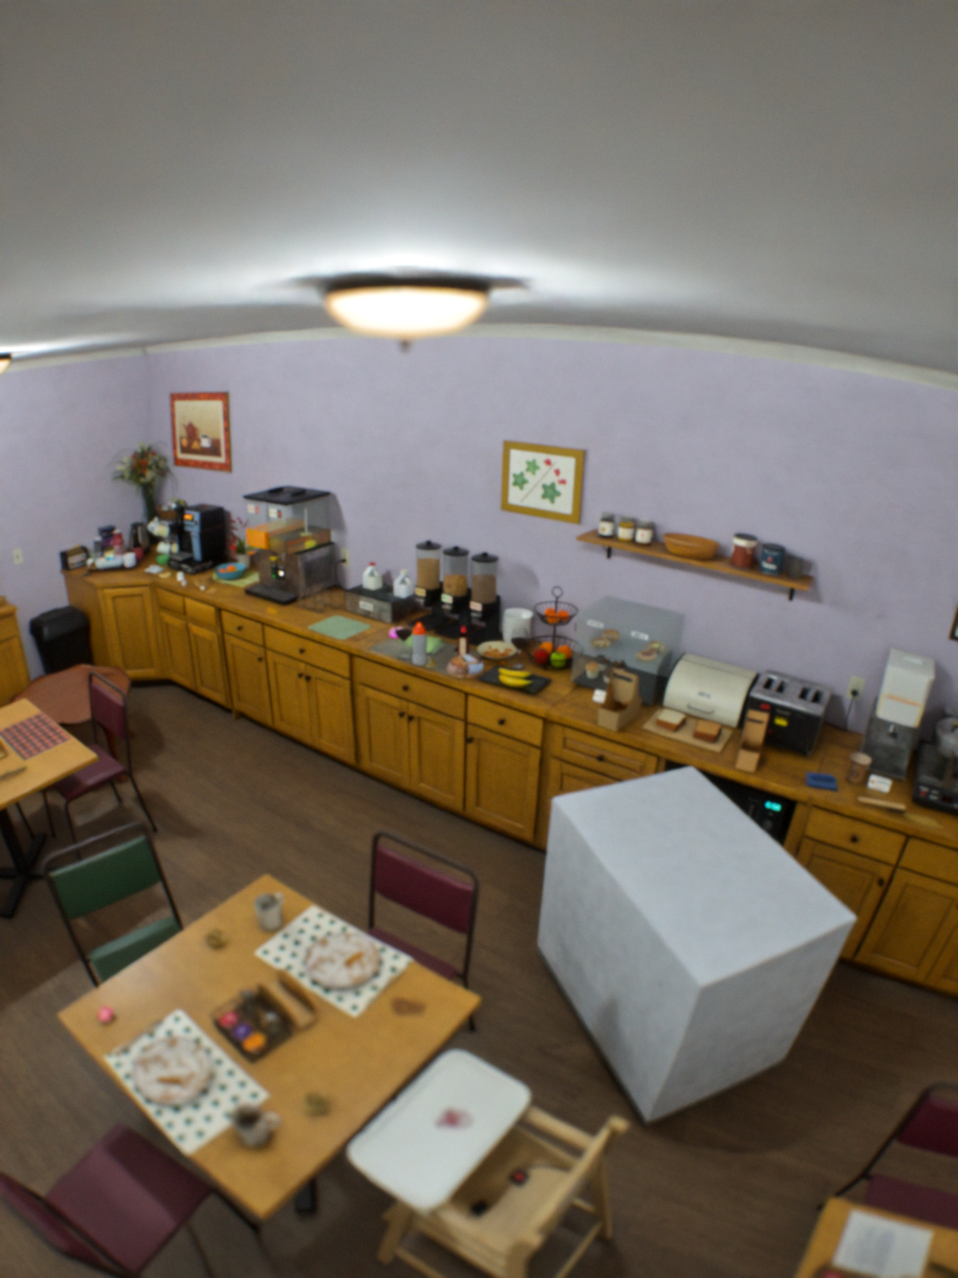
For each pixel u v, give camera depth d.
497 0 0.172
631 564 3.453
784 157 0.317
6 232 0.434
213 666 4.651
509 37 0.204
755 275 0.824
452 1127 1.525
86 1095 2.091
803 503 2.879
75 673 4.253
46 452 4.591
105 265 0.720
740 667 3.251
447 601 3.867
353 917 3.179
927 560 2.643
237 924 2.134
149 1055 1.604
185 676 4.941
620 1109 2.266
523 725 3.339
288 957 2.026
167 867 3.376
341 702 4.035
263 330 3.790
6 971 2.562
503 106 0.289
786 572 2.987
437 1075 1.674
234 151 0.344
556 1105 2.290
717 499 3.096
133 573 4.865
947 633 2.687
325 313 2.323
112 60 0.184
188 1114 1.469
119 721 3.337
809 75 0.200
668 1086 1.998
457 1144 1.479
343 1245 1.721
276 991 1.885
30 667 4.946
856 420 2.619
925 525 2.601
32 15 0.129
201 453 4.996
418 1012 1.871
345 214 0.577
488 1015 2.691
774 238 0.559
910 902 2.517
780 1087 2.300
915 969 2.581
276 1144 1.431
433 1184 1.370
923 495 2.564
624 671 3.045
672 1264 1.663
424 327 1.221
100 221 0.476
